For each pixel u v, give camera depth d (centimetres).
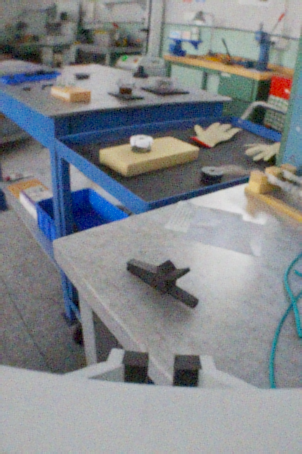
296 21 260.9
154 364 28.6
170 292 34.6
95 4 493.3
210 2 324.9
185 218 48.9
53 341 131.7
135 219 47.6
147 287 36.4
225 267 40.4
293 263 41.5
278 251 44.1
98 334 46.6
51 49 522.8
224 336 31.5
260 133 121.0
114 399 7.6
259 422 6.9
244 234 46.6
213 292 36.6
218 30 331.1
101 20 493.1
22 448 5.3
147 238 44.0
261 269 40.6
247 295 36.6
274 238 46.7
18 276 161.5
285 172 58.2
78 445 5.7
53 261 141.5
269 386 27.0
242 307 35.0
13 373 8.1
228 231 46.8
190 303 33.1
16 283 157.2
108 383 8.5
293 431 6.5
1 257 172.2
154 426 6.6
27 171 264.9
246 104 269.3
